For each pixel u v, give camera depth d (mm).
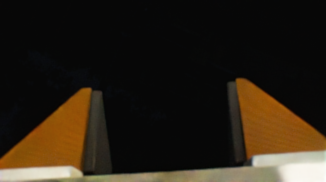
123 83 27772
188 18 6045
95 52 29105
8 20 26227
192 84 16840
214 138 19880
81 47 29678
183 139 19531
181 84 17064
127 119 29823
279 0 7948
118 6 6813
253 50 5794
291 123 158
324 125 7268
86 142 161
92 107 170
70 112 167
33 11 7500
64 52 28253
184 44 17125
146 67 17679
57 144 158
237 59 5927
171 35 17514
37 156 155
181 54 17205
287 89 14611
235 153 155
